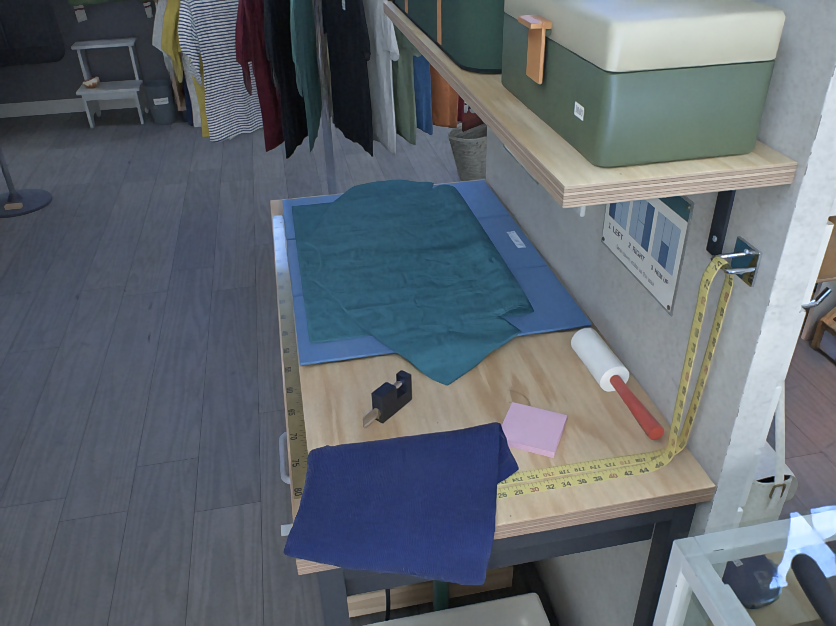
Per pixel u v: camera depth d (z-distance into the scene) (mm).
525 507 836
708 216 805
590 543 925
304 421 971
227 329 2735
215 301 2911
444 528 797
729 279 751
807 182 652
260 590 1753
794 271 705
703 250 823
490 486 847
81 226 3546
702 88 621
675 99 621
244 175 4072
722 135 649
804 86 633
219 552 1852
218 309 2859
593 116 635
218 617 1693
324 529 788
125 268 3167
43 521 1954
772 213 697
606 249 1079
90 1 4607
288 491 2026
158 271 3137
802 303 743
